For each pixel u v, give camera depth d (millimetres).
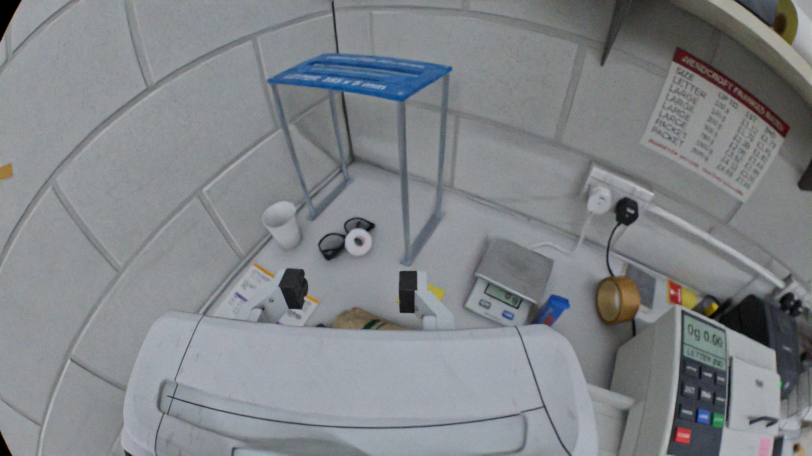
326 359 99
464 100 589
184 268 457
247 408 79
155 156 330
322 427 79
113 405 275
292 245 636
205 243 496
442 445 78
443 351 106
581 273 626
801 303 321
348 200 754
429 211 735
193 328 99
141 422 56
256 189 587
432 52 537
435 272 620
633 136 459
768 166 297
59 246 175
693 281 577
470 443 79
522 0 385
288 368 94
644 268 645
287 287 140
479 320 552
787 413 240
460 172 738
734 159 348
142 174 316
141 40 210
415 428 83
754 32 102
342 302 566
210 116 407
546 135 557
